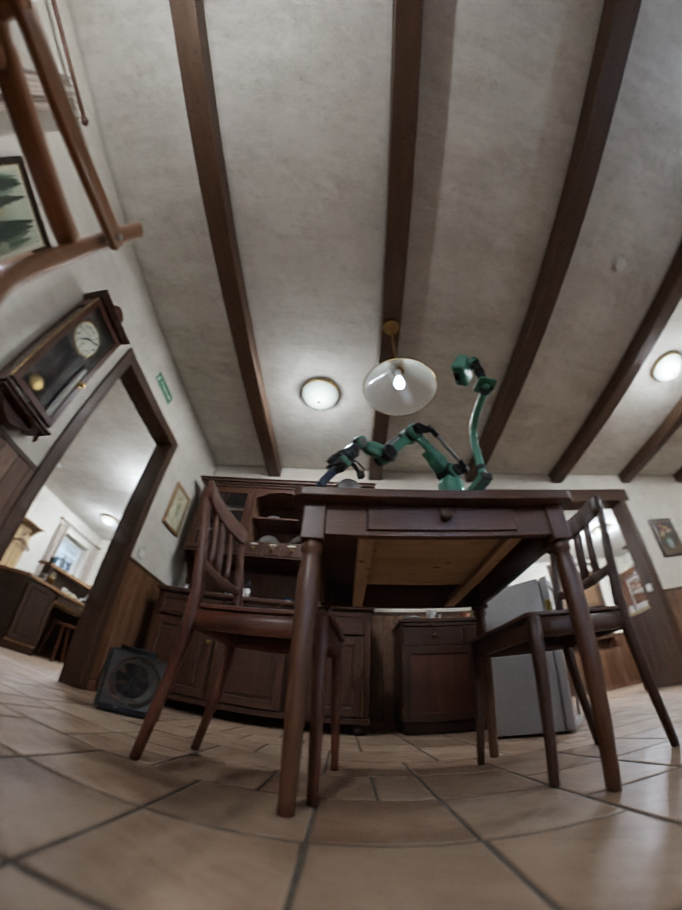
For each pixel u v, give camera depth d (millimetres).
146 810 337
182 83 1135
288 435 3374
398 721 1989
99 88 1152
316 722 603
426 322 2344
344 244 1957
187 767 621
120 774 453
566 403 2777
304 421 3212
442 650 2060
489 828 348
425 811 455
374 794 579
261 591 2804
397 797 550
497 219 1721
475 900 181
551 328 2241
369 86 1237
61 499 5024
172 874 200
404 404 1910
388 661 2391
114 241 448
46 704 812
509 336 2348
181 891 177
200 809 391
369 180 1639
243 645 1068
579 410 2822
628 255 1700
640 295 1891
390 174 1512
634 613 2846
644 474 3486
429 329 2386
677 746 504
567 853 231
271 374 2807
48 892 122
